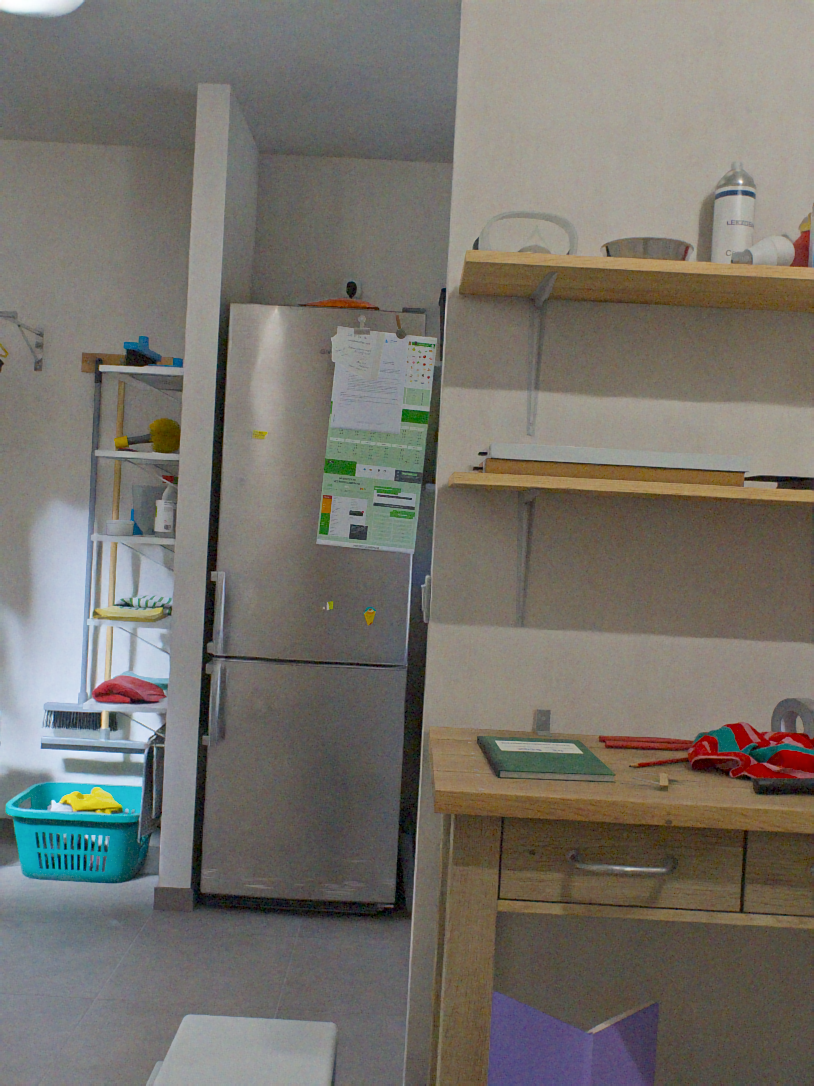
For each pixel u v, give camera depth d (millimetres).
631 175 1847
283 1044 1737
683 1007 1877
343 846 3206
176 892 3229
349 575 3187
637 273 1632
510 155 1847
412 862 3304
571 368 1854
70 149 3790
